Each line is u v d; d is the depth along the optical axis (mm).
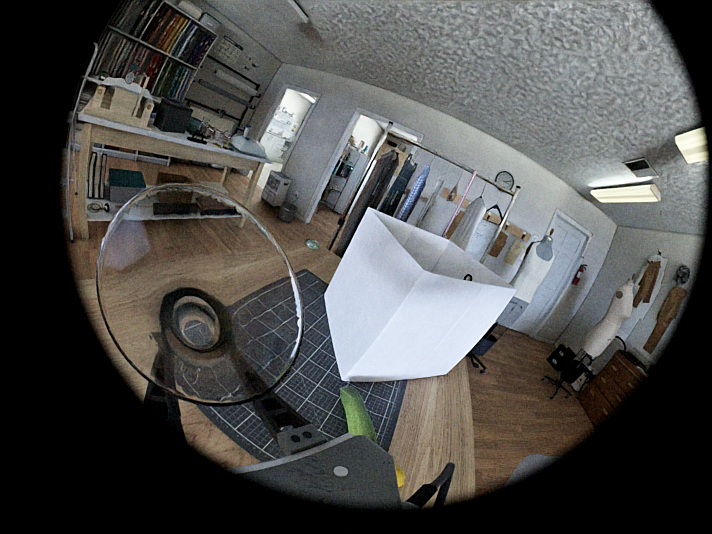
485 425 711
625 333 915
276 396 63
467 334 392
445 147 3057
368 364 317
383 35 1791
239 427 98
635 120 679
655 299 686
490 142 2910
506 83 1574
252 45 2944
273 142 6402
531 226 2689
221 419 93
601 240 2286
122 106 465
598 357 1122
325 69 3481
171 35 1256
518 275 1593
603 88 770
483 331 411
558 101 1288
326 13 1665
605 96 807
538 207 2679
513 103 1799
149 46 1039
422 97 2942
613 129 969
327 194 4925
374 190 1120
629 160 1018
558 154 2055
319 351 373
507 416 782
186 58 1844
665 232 914
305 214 3471
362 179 1217
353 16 1609
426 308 320
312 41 2460
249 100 3675
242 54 2873
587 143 1425
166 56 1442
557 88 1165
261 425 125
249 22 2189
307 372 295
